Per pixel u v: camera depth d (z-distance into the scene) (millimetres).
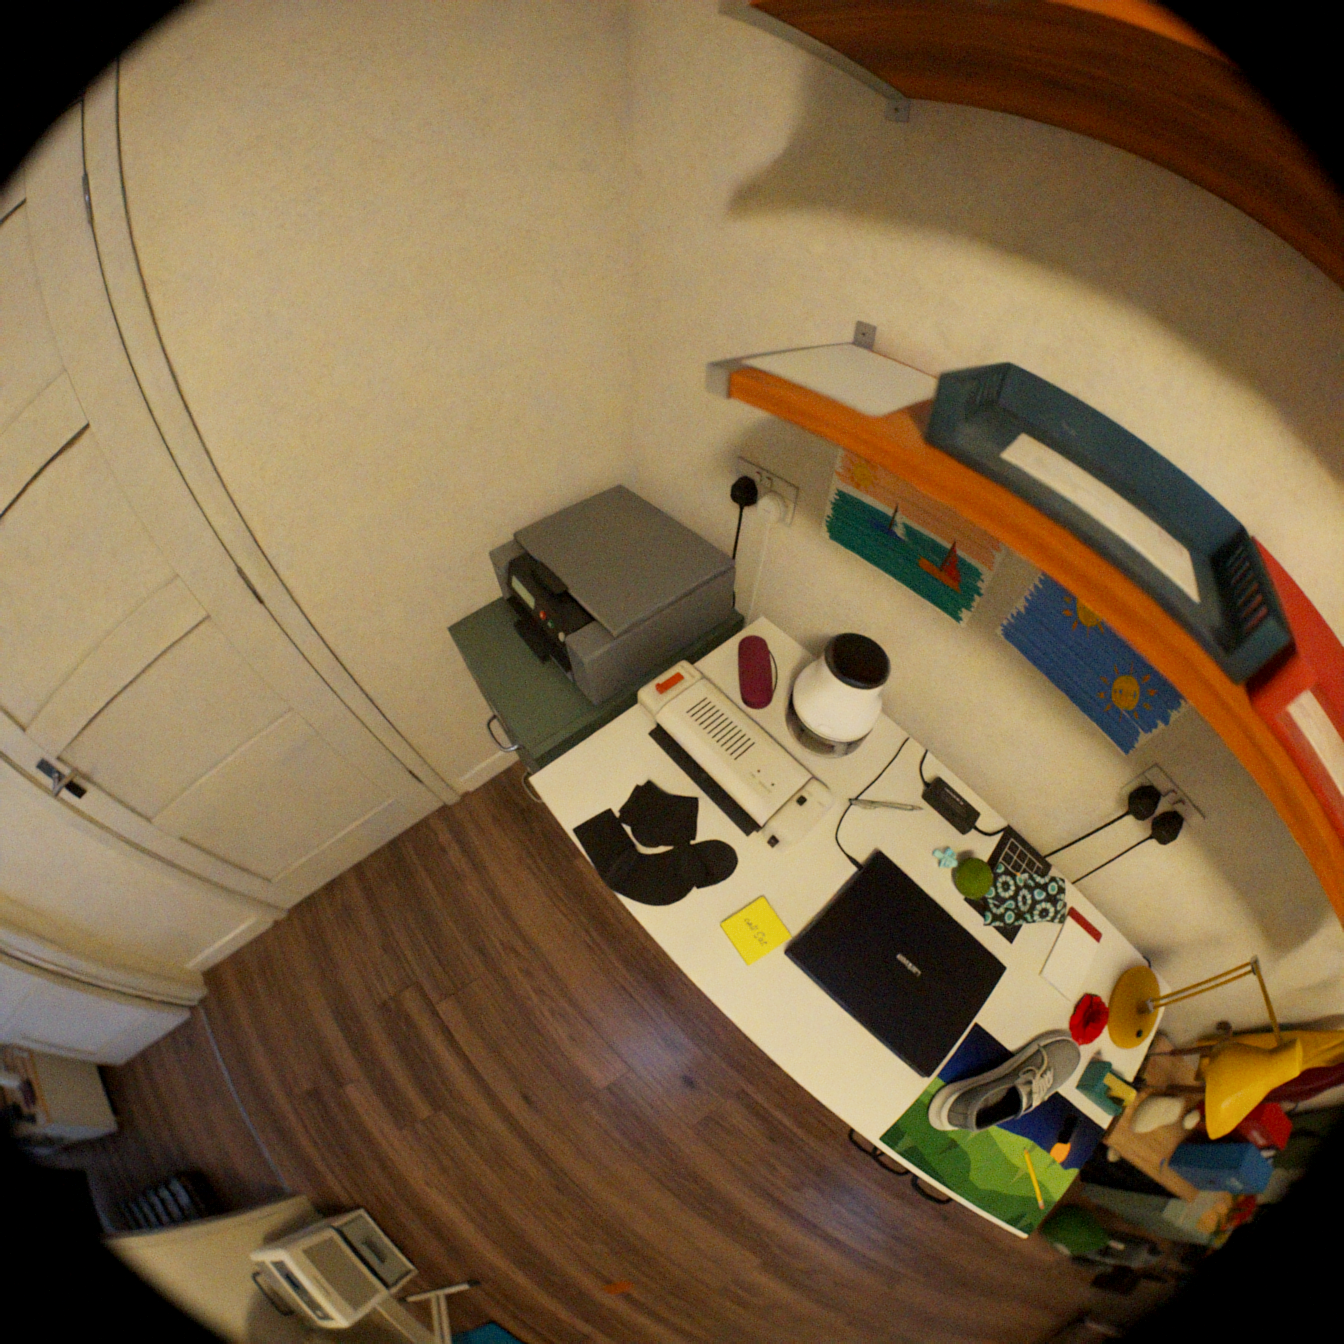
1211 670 175
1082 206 183
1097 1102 292
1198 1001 344
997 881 585
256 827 894
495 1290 367
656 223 604
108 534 348
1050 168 176
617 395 936
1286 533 169
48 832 323
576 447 962
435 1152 704
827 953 546
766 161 399
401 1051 907
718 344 700
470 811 1432
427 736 1192
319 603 748
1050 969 487
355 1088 787
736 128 379
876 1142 367
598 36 282
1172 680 199
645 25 265
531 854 1355
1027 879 587
